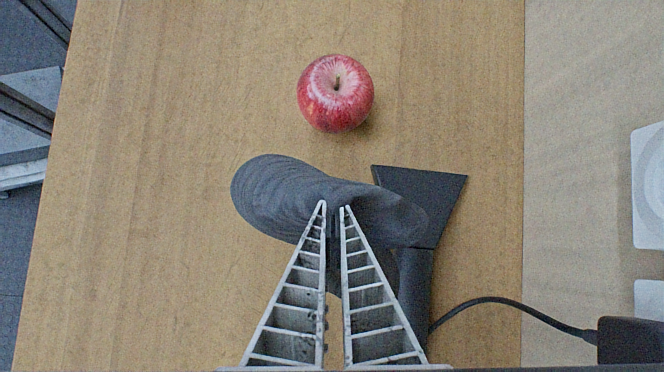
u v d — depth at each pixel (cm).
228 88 43.4
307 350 10.9
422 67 46.4
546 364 39.3
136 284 39.7
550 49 43.4
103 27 42.6
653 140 26.1
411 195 41.2
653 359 20.9
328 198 18.3
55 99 103.5
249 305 40.7
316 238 16.4
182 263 40.5
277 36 44.8
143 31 43.1
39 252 39.0
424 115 45.7
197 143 42.2
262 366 10.1
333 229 17.5
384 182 41.2
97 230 39.9
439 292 43.2
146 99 42.2
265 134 43.2
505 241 44.9
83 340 38.4
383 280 13.0
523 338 43.4
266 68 44.2
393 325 12.1
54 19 89.9
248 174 32.6
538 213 43.0
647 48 30.9
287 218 23.9
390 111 45.3
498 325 43.5
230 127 42.8
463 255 44.1
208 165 42.0
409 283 39.1
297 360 11.1
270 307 11.8
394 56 46.2
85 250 39.5
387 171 41.4
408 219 20.8
